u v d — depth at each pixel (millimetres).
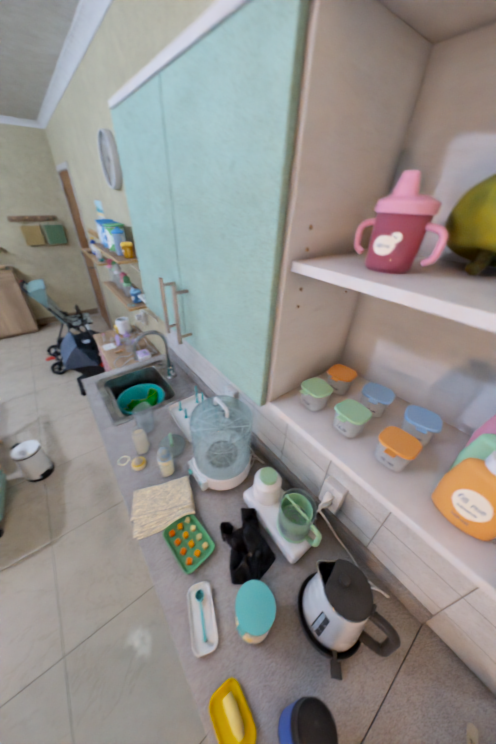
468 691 625
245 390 585
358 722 584
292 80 283
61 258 3980
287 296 429
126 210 1701
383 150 408
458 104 368
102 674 1184
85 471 2034
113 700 1124
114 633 1294
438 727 581
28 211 3527
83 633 1291
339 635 611
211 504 986
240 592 675
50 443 2250
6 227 3470
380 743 562
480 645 610
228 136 383
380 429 493
